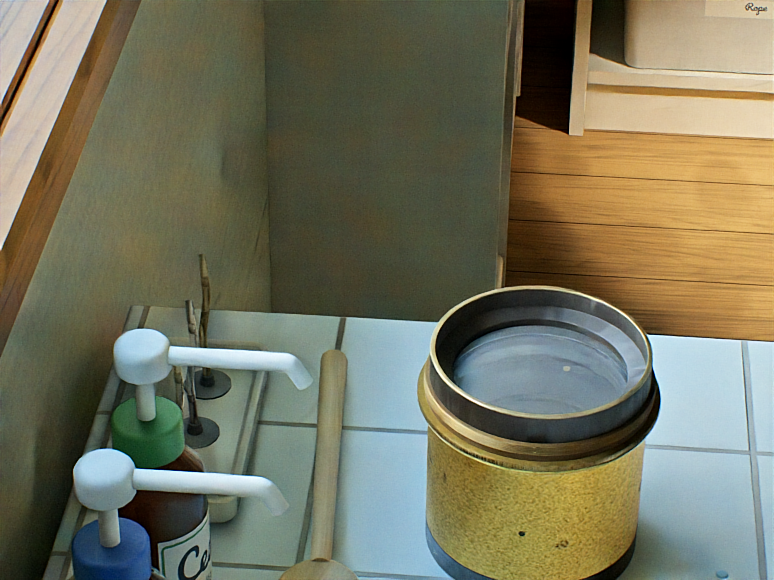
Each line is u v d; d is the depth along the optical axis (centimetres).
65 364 109.6
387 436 109.1
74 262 110.4
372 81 180.4
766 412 110.9
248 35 169.6
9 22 100.4
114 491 82.2
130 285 126.0
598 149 299.9
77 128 95.3
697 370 113.8
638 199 289.3
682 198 289.6
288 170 186.0
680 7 292.0
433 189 185.8
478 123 181.7
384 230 188.6
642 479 106.5
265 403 111.3
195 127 146.3
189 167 144.8
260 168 181.5
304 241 190.0
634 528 100.5
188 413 109.9
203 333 110.1
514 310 101.1
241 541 102.5
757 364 114.3
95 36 99.7
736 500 105.2
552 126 305.0
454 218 187.2
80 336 112.9
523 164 296.5
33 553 104.8
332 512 102.3
